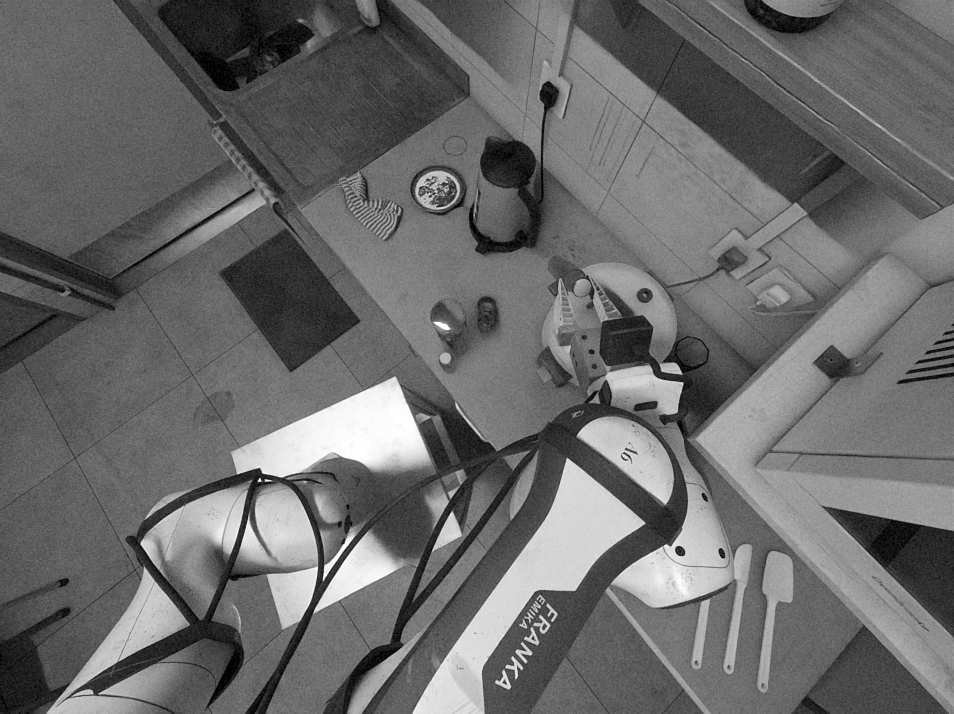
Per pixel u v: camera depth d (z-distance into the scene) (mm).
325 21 1303
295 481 514
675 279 889
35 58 1210
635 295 684
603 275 699
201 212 1950
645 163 743
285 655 302
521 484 308
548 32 727
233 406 1750
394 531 795
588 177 901
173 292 1896
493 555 207
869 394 392
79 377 1787
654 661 1490
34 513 1637
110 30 1267
